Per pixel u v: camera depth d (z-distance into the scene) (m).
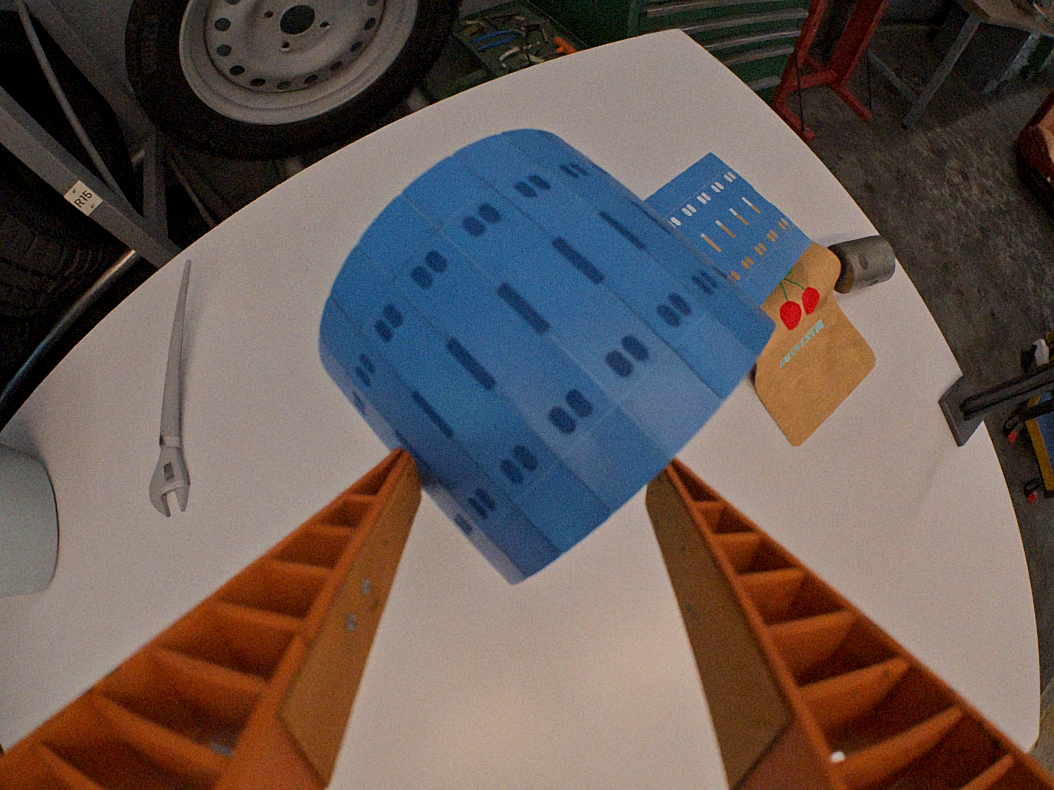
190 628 0.050
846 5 1.329
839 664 0.053
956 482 0.349
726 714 0.054
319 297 0.451
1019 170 1.417
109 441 0.434
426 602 0.372
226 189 1.149
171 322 0.464
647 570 0.365
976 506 0.338
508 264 0.094
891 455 0.367
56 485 0.426
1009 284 1.291
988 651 0.287
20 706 0.332
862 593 0.337
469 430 0.097
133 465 0.423
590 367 0.089
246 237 0.482
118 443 0.432
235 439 0.421
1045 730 0.657
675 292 0.094
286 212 0.485
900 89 1.391
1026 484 1.064
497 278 0.093
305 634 0.053
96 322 0.732
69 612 0.380
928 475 0.356
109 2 0.455
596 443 0.087
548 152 0.108
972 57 1.483
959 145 1.497
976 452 0.353
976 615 0.305
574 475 0.089
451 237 0.096
